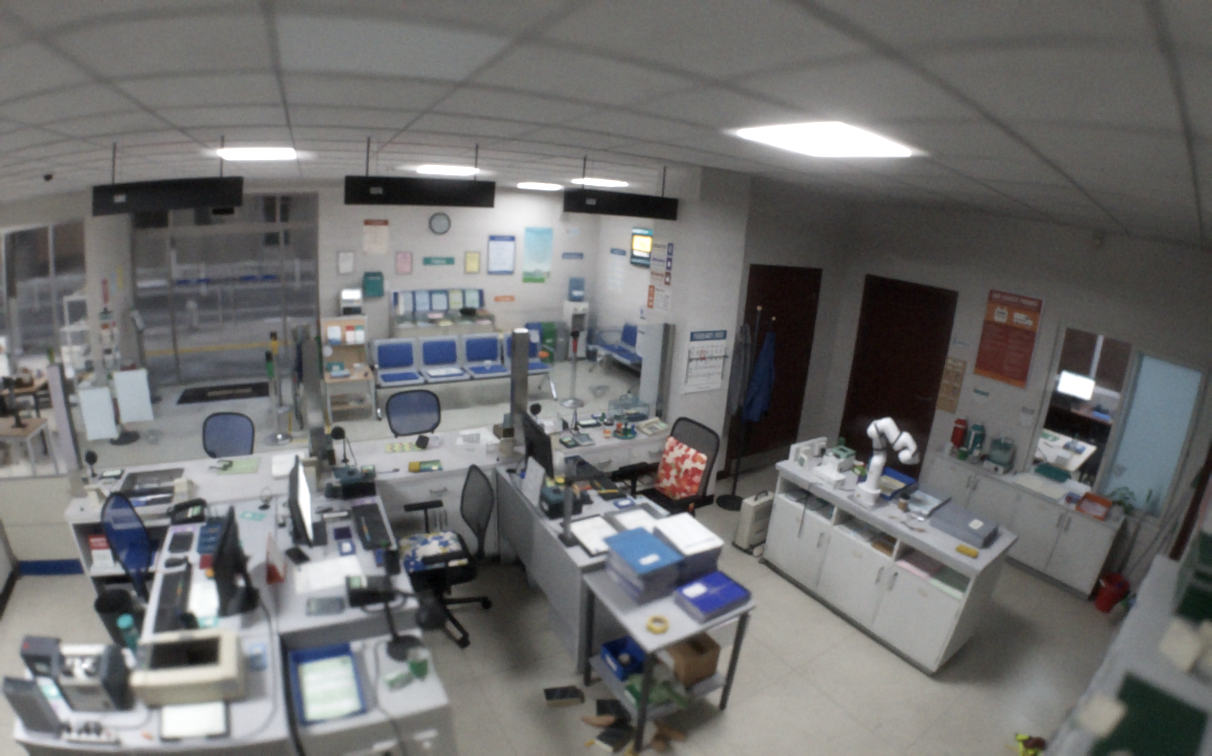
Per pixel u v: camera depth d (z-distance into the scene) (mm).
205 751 1162
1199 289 2660
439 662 2683
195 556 2063
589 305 9479
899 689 2638
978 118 1374
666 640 2090
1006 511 3855
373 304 7498
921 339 4936
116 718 1081
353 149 3421
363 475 2883
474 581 3432
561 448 3773
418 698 1730
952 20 783
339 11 930
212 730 1219
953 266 4485
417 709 1679
